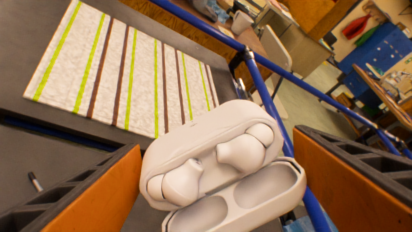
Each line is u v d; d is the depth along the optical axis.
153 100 0.567
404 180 0.060
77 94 0.458
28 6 0.538
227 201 0.113
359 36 8.045
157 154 0.118
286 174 0.118
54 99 0.424
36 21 0.523
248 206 0.117
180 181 0.106
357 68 4.225
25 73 0.430
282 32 4.436
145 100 0.552
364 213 0.065
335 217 0.084
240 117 0.110
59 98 0.431
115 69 0.561
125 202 0.105
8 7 0.504
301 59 4.232
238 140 0.106
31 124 0.405
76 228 0.070
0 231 0.064
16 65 0.429
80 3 0.648
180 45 0.823
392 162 0.071
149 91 0.579
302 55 4.180
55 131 0.421
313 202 0.527
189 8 1.382
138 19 0.776
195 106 0.644
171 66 0.701
